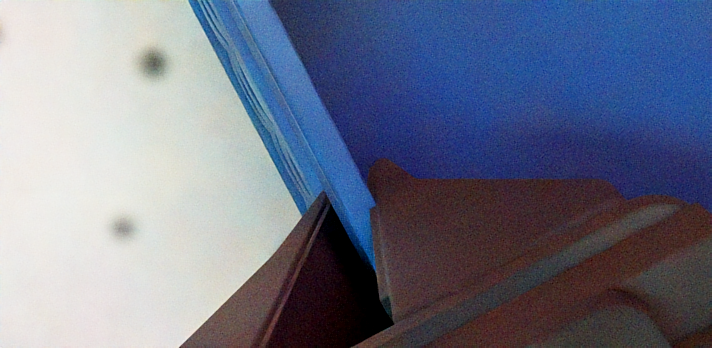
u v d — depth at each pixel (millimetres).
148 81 240
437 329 81
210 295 243
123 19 239
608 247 79
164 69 241
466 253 91
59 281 236
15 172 235
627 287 71
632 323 66
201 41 242
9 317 234
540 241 84
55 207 236
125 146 239
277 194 246
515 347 68
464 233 97
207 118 243
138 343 240
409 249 102
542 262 79
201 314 242
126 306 239
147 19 240
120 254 239
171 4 241
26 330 235
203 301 242
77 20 237
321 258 132
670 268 71
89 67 238
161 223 241
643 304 71
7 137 234
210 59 243
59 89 236
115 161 239
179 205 241
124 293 239
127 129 239
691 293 71
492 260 85
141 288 240
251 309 115
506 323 76
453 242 96
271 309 110
